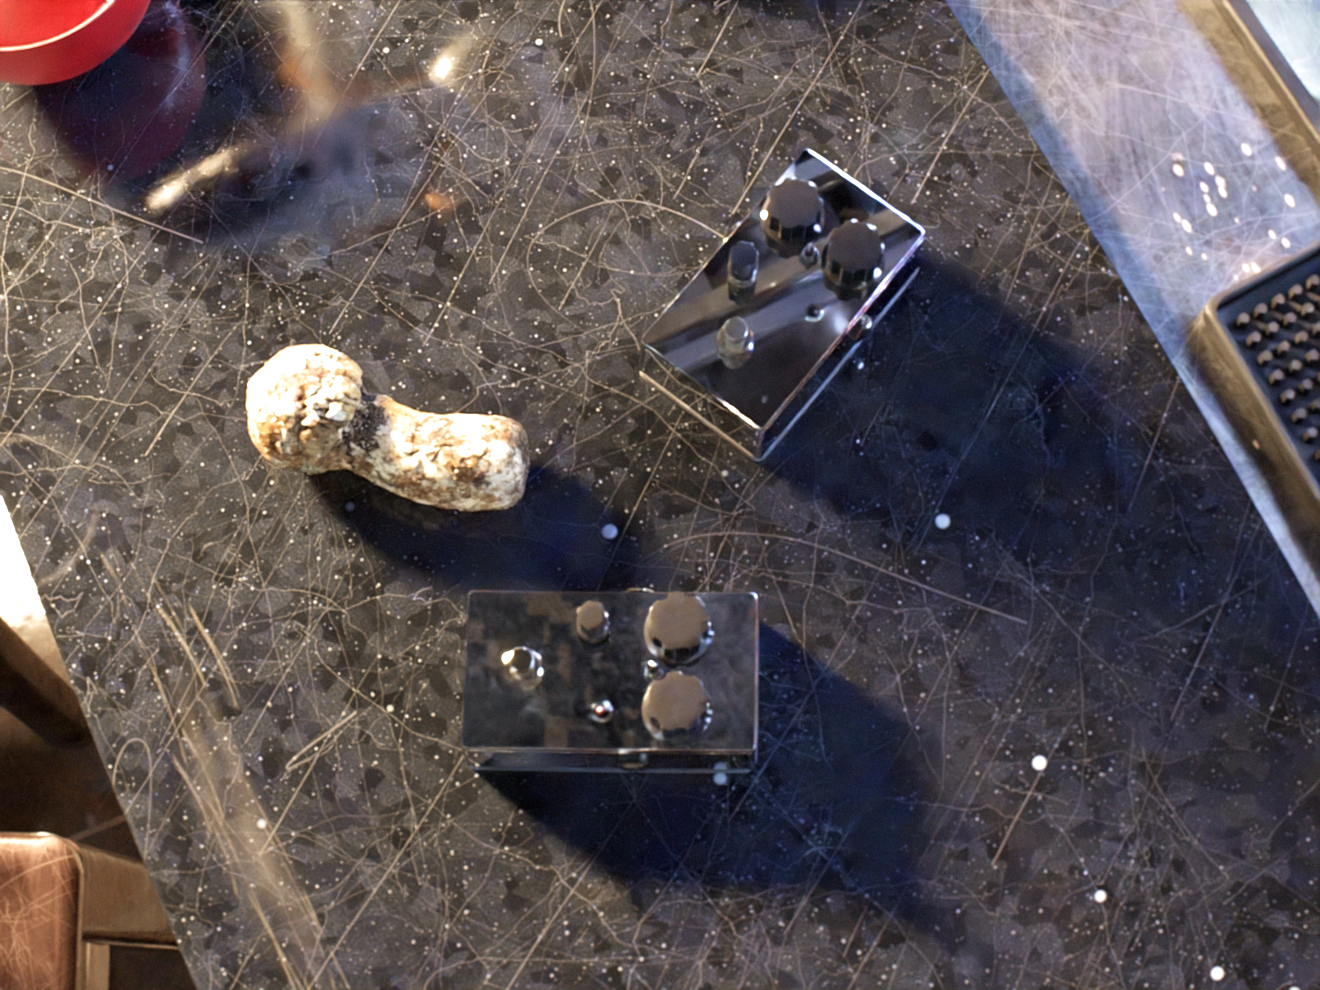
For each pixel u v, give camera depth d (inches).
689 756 33.10
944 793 33.45
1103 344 36.55
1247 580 34.32
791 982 32.39
